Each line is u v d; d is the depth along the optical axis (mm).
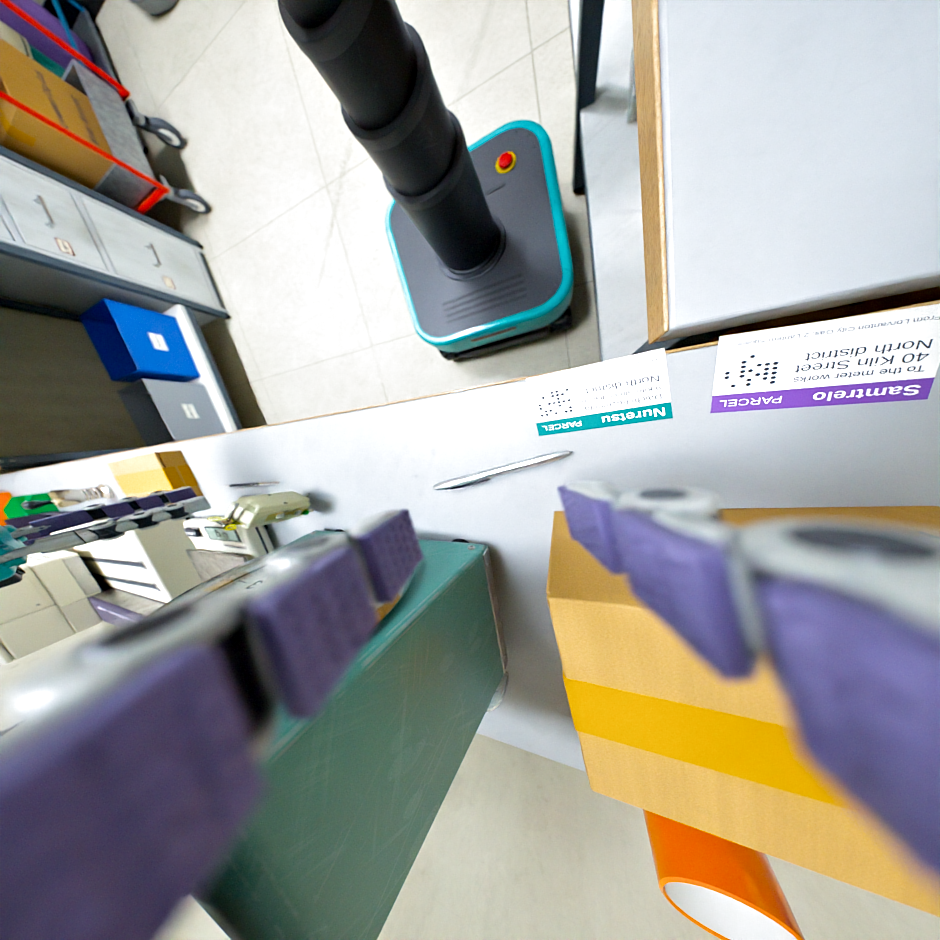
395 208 687
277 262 1137
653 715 114
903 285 122
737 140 121
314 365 1233
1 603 420
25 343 1090
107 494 557
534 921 222
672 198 134
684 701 107
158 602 446
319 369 1230
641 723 118
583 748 135
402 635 151
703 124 123
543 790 300
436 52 747
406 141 359
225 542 379
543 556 243
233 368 1435
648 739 119
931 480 144
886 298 351
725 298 138
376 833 134
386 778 140
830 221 119
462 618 204
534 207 585
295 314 1185
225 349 1413
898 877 98
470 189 461
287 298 1174
